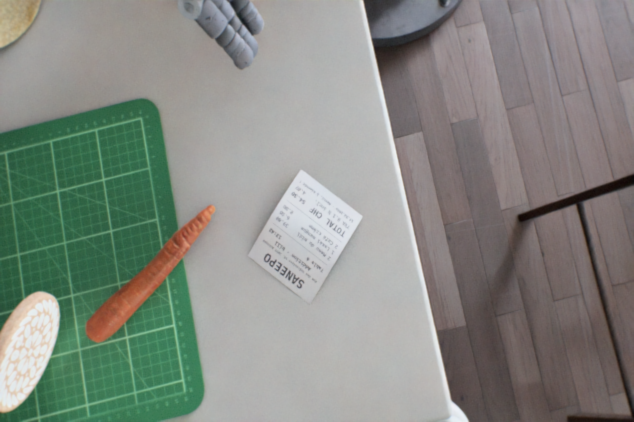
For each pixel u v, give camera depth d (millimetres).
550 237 1335
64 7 630
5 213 598
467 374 1298
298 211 590
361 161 601
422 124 1377
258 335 579
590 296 1316
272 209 596
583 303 1314
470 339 1308
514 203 1347
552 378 1293
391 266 586
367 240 590
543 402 1287
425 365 572
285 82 614
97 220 595
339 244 585
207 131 608
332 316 580
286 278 585
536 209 1292
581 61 1392
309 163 602
